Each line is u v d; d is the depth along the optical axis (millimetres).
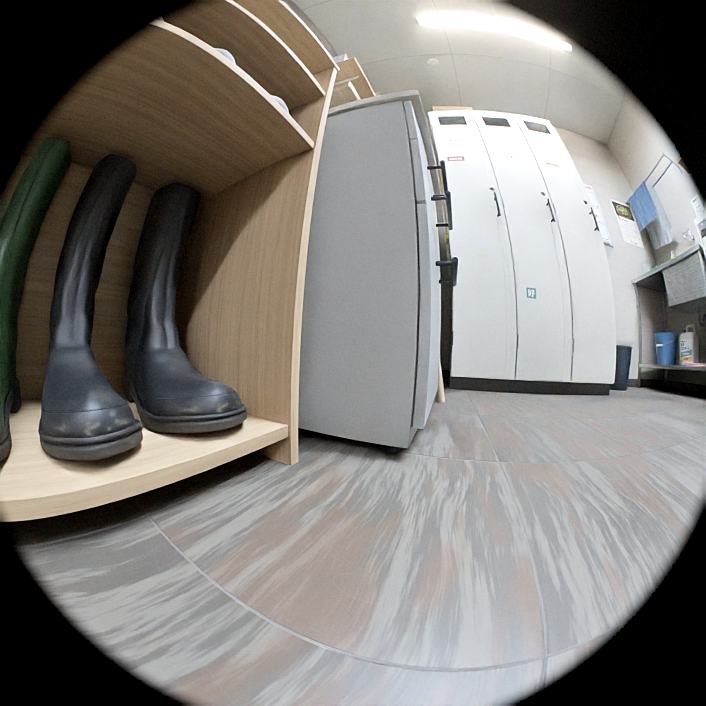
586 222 672
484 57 515
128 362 269
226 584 89
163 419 184
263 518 171
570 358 767
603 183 813
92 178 120
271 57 158
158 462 136
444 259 1222
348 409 345
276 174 304
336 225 355
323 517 184
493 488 216
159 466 131
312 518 181
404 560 129
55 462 66
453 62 693
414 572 115
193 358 370
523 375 867
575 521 115
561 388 812
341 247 351
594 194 888
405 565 124
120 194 172
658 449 132
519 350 876
